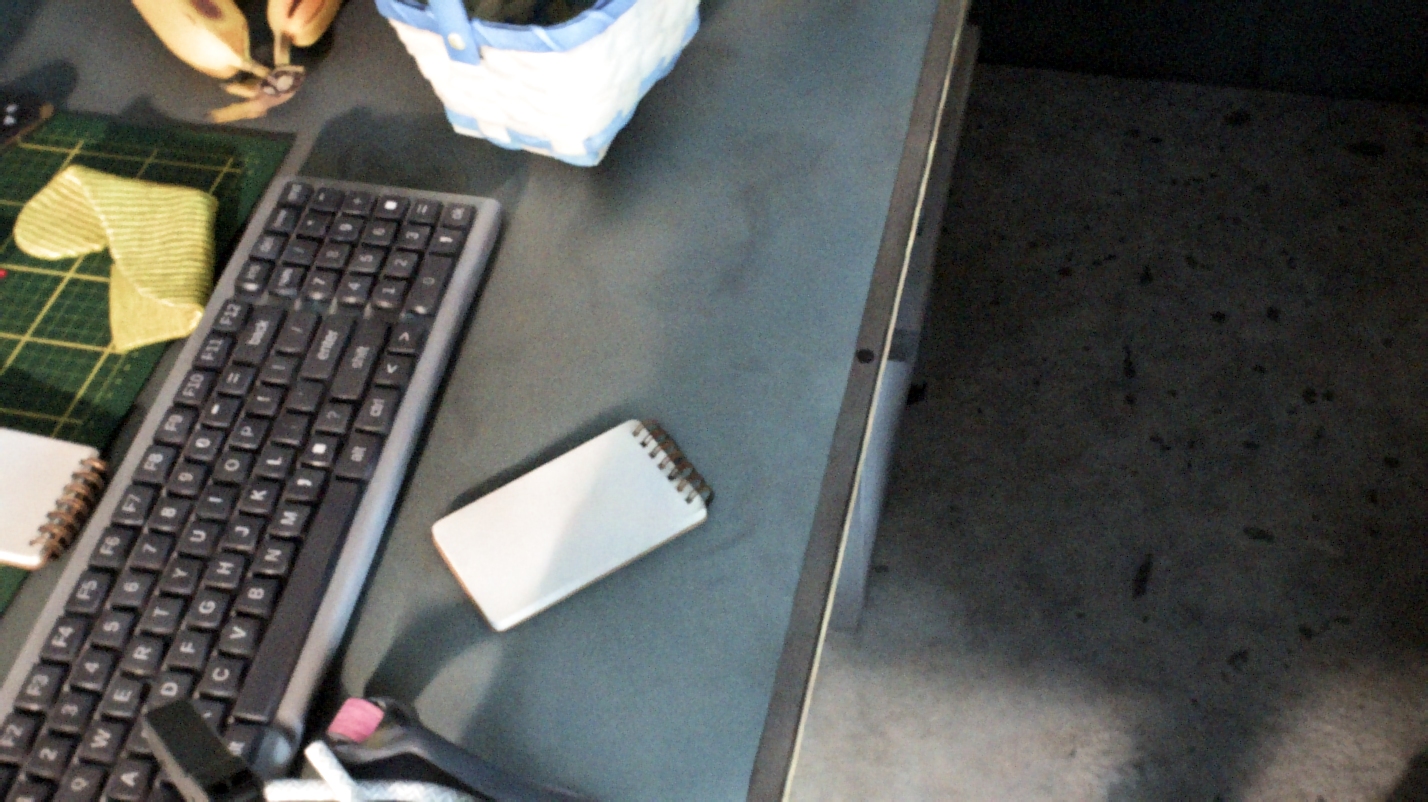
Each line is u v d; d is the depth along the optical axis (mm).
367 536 780
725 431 828
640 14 923
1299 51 2093
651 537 774
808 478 805
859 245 913
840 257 908
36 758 696
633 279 905
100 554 766
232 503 788
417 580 777
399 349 852
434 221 919
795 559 773
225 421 820
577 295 899
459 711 728
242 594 751
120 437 849
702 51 1040
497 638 753
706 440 825
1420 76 2079
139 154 998
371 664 747
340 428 816
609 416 839
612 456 808
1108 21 2125
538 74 896
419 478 819
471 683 738
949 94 1155
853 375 848
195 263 910
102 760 698
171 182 979
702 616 755
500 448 829
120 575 766
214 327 863
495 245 930
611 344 873
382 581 778
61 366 881
